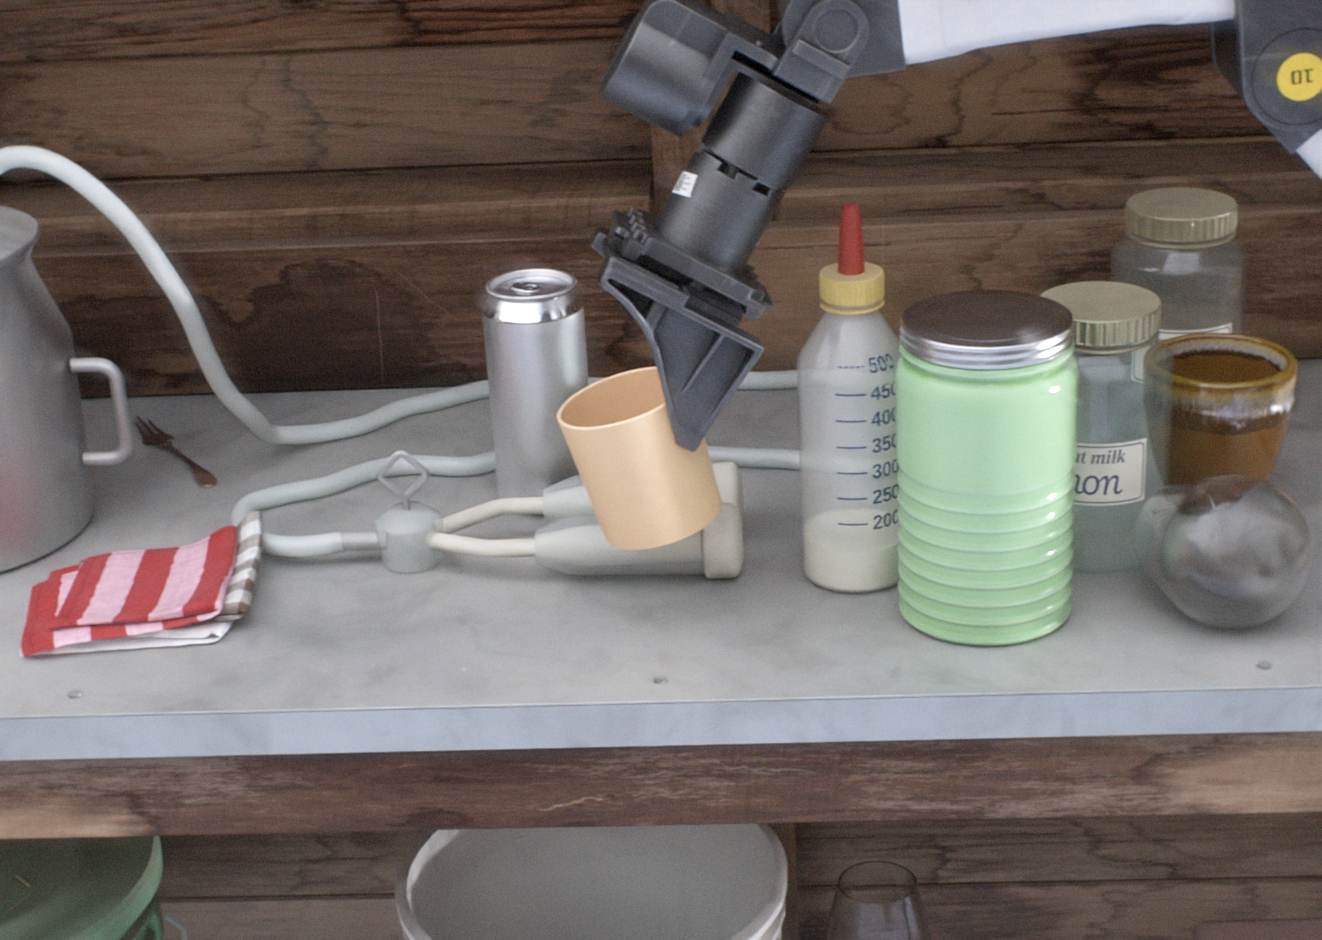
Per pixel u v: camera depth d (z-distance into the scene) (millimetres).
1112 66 1805
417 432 1733
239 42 1824
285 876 2143
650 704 1348
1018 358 1312
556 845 1825
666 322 1330
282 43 1823
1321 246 1733
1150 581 1452
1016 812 1411
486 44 1819
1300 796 1398
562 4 1801
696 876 1810
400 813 1430
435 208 1779
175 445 1734
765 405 1746
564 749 1406
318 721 1362
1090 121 1823
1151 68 1804
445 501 1617
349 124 1848
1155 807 1405
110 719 1367
